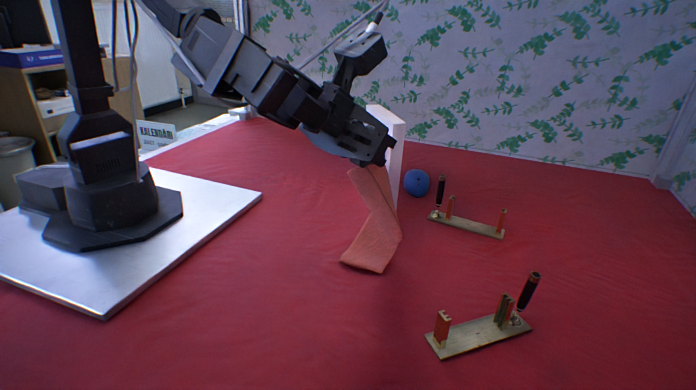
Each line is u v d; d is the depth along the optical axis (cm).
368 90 109.6
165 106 381.6
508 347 45.4
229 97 37.6
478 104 100.6
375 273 56.7
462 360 43.4
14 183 193.7
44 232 58.5
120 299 47.8
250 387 39.3
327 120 40.4
